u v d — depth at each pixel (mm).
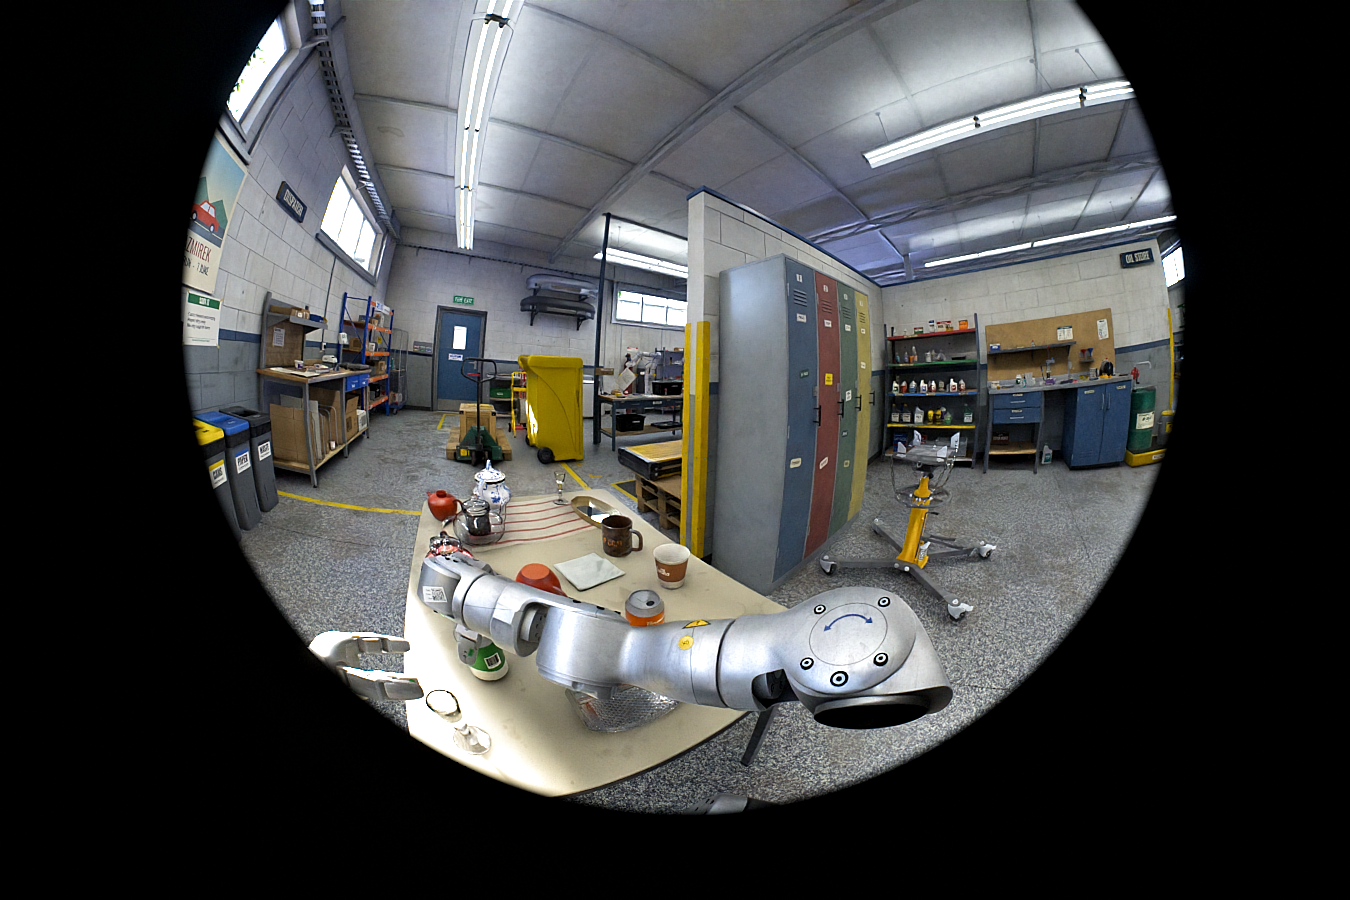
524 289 6310
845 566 1245
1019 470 1714
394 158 2716
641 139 3160
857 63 1843
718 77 2258
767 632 107
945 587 827
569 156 3398
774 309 1455
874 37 1494
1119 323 1077
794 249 2385
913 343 3374
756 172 3736
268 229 880
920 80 1789
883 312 3769
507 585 165
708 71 2194
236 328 600
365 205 2786
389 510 1317
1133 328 889
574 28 1634
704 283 1725
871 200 4055
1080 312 1562
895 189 3644
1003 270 2440
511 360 5961
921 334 2994
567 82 2247
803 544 1361
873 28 1451
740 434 1516
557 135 2987
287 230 1147
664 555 588
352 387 2060
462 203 3341
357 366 2312
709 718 181
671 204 4688
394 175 3064
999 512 1252
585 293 6665
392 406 3787
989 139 2116
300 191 1206
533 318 6174
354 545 793
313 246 1646
